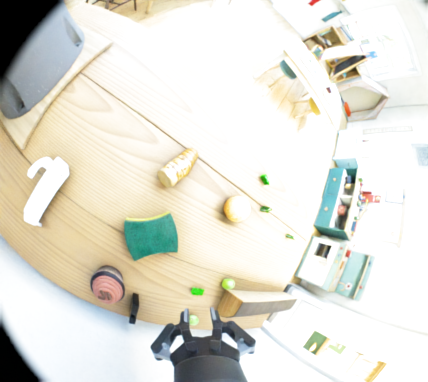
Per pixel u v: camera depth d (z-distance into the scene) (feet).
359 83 6.061
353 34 3.914
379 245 4.826
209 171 0.952
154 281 0.782
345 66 3.596
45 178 0.298
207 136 0.917
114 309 0.601
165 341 0.400
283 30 4.828
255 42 3.925
